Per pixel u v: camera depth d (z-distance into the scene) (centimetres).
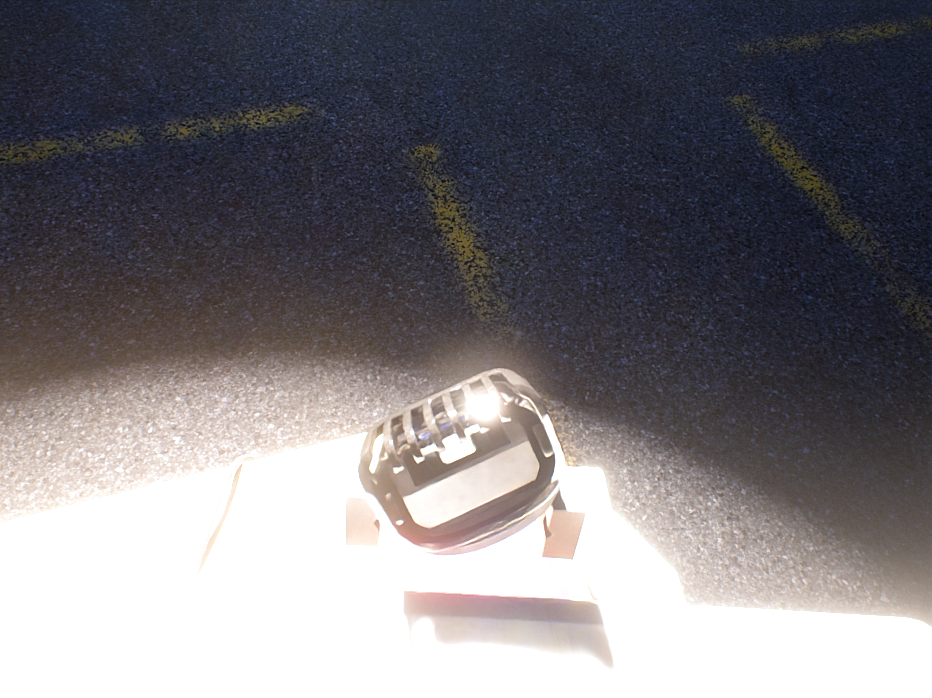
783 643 13.4
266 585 13.4
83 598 12.7
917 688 12.9
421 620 13.0
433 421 12.6
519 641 12.9
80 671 11.6
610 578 16.5
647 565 15.6
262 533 52.9
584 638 13.0
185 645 12.2
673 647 13.1
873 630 13.9
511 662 12.5
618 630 13.2
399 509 13.3
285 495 54.9
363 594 13.4
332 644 12.5
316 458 56.8
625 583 15.1
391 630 12.8
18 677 11.5
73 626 12.3
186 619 12.6
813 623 13.9
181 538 52.3
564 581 52.1
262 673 11.9
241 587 13.3
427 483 13.2
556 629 13.1
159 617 12.5
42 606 12.5
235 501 54.3
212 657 11.9
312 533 15.7
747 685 12.6
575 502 17.1
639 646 13.0
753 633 13.5
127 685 11.5
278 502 54.5
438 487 13.2
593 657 12.8
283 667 12.0
